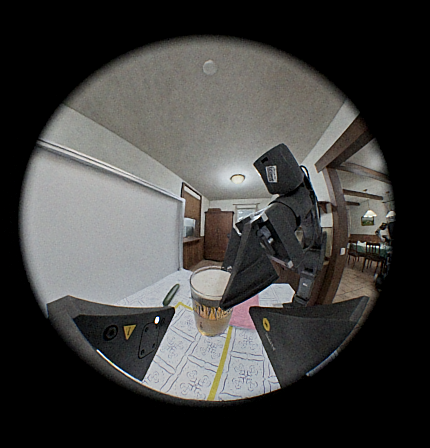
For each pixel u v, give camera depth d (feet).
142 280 1.325
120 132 1.576
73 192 0.351
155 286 1.493
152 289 1.367
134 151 2.640
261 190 7.477
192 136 2.670
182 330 0.619
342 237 0.993
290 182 0.245
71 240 0.342
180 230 2.647
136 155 2.800
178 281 1.869
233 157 3.875
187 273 2.337
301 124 1.016
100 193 0.719
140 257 1.391
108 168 0.710
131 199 1.246
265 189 7.112
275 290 1.287
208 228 10.269
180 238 2.597
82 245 0.476
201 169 5.193
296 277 1.945
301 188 0.274
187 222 13.761
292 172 0.226
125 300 0.822
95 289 0.479
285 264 0.193
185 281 1.909
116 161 2.040
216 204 12.057
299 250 0.175
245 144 2.876
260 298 1.179
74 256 0.346
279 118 1.235
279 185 0.286
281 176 0.259
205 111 1.579
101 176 0.681
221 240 9.516
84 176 0.446
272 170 0.273
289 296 0.968
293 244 0.182
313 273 0.408
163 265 1.952
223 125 2.104
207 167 4.963
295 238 0.183
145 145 2.720
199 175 5.941
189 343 0.442
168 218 2.212
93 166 0.519
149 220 1.657
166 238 2.131
